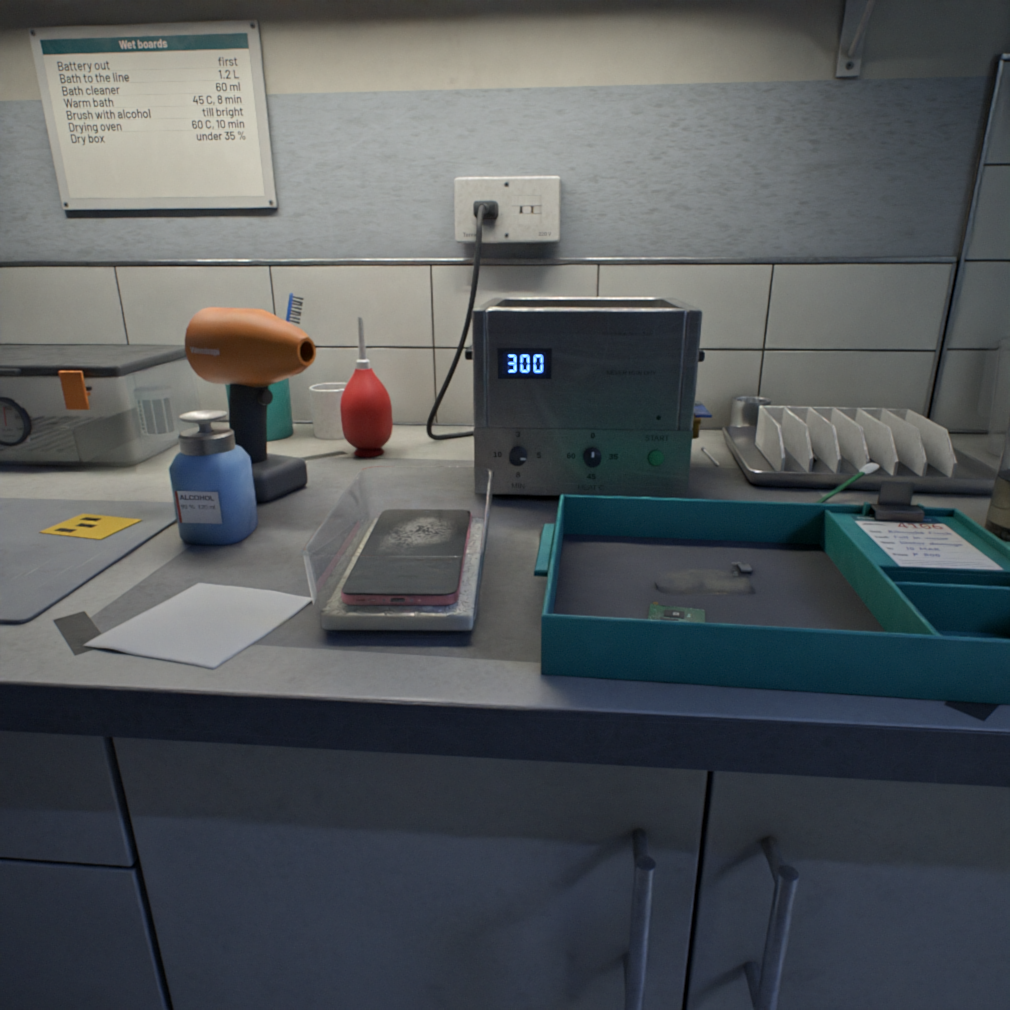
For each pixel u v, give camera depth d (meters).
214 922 0.466
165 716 0.376
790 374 0.880
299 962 0.471
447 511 0.554
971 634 0.416
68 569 0.508
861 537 0.486
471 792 0.412
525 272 0.868
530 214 0.821
